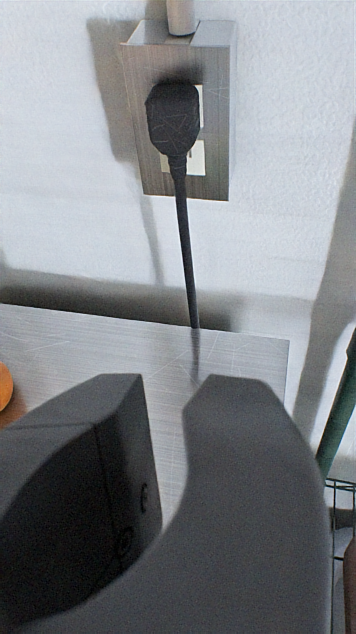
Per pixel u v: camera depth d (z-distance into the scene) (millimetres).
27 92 405
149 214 476
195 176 378
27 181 479
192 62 313
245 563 71
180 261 516
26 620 91
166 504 393
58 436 104
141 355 487
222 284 529
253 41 337
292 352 593
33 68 388
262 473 88
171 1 304
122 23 347
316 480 87
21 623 89
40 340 508
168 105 311
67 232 520
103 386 130
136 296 577
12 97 412
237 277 516
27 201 499
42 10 353
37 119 423
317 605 65
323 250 463
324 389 639
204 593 68
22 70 391
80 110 407
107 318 521
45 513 98
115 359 486
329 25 320
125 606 67
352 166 391
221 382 128
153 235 496
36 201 496
